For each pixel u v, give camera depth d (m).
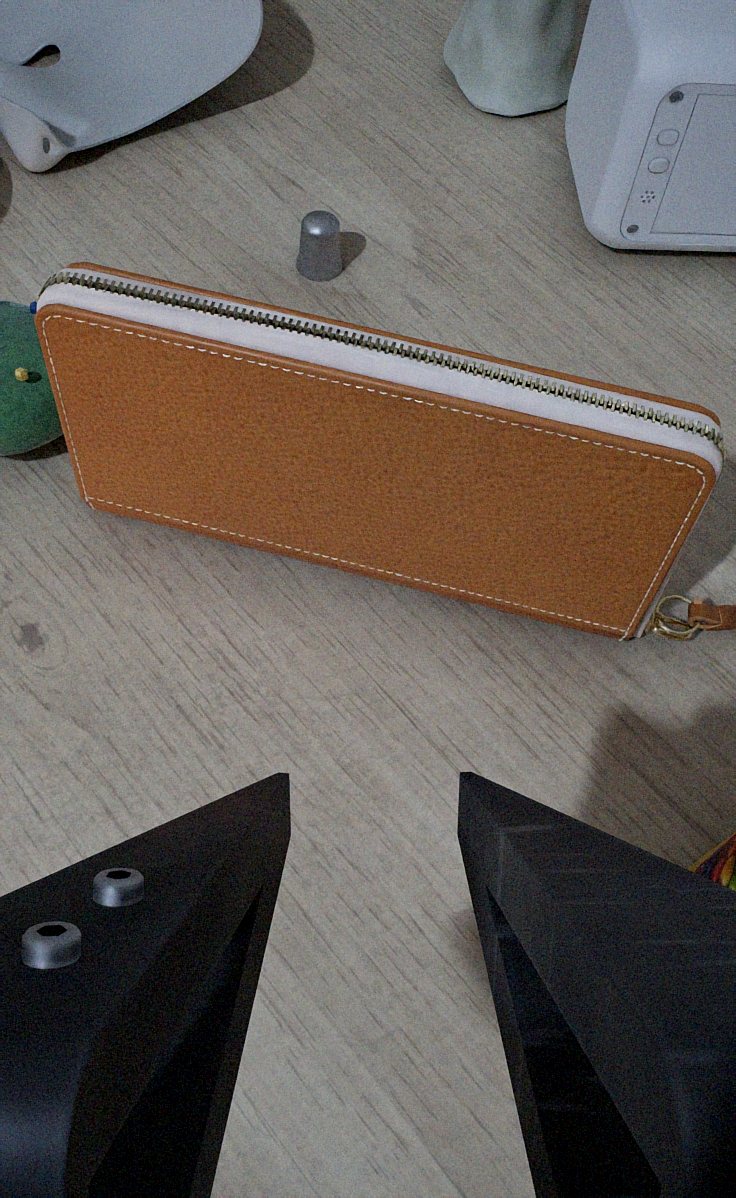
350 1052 0.265
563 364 0.395
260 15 0.439
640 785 0.309
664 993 0.076
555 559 0.300
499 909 0.124
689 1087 0.067
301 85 0.475
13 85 0.434
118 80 0.465
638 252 0.431
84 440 0.309
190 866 0.104
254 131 0.455
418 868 0.291
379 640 0.328
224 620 0.328
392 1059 0.265
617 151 0.386
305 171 0.444
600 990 0.082
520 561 0.305
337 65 0.485
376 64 0.487
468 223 0.434
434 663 0.325
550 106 0.472
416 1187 0.251
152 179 0.435
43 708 0.309
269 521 0.319
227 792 0.299
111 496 0.329
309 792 0.301
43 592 0.329
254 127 0.457
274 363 0.263
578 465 0.266
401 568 0.322
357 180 0.443
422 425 0.268
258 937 0.126
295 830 0.294
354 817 0.298
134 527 0.344
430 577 0.323
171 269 0.408
